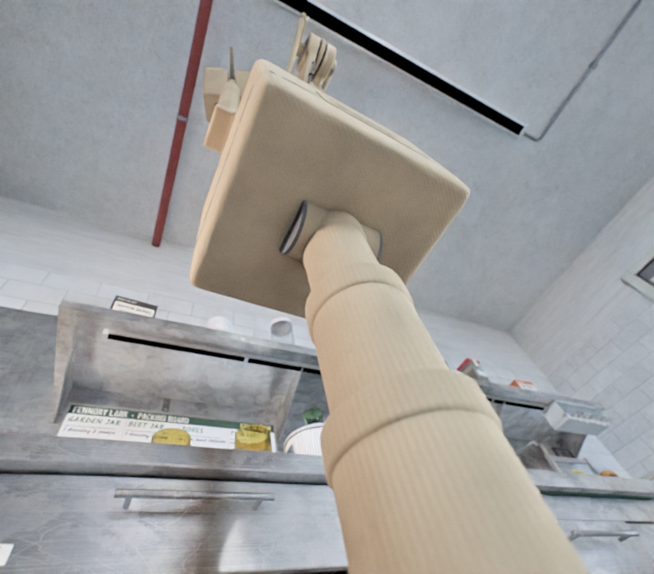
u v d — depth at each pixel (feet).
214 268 1.869
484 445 0.765
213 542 1.813
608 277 8.172
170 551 1.715
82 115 5.443
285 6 4.931
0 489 1.646
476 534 0.621
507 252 8.446
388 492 0.722
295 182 1.674
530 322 9.665
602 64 6.295
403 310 1.178
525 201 7.692
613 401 7.541
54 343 4.228
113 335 3.514
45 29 4.822
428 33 5.570
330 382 1.089
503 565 0.586
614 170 7.613
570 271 8.993
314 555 1.956
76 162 5.803
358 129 1.600
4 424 3.387
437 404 0.817
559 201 7.841
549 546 0.626
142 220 6.540
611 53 6.215
